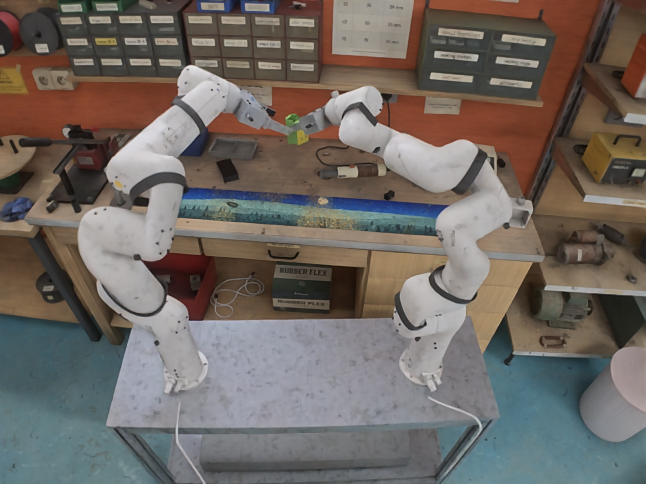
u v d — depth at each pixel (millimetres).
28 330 2152
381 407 1171
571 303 1951
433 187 850
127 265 840
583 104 1595
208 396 1182
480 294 1577
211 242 1504
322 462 1544
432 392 1203
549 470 1728
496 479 1710
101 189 1568
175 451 1631
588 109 1607
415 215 1511
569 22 1420
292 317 2048
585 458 1758
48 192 1565
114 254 831
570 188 1878
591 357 1935
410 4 1436
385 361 1270
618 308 1978
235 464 1535
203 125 914
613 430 1738
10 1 1477
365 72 1571
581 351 1933
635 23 1359
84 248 792
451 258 843
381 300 1646
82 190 1556
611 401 1684
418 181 872
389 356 1282
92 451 1750
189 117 892
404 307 981
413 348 1167
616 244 1848
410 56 1571
